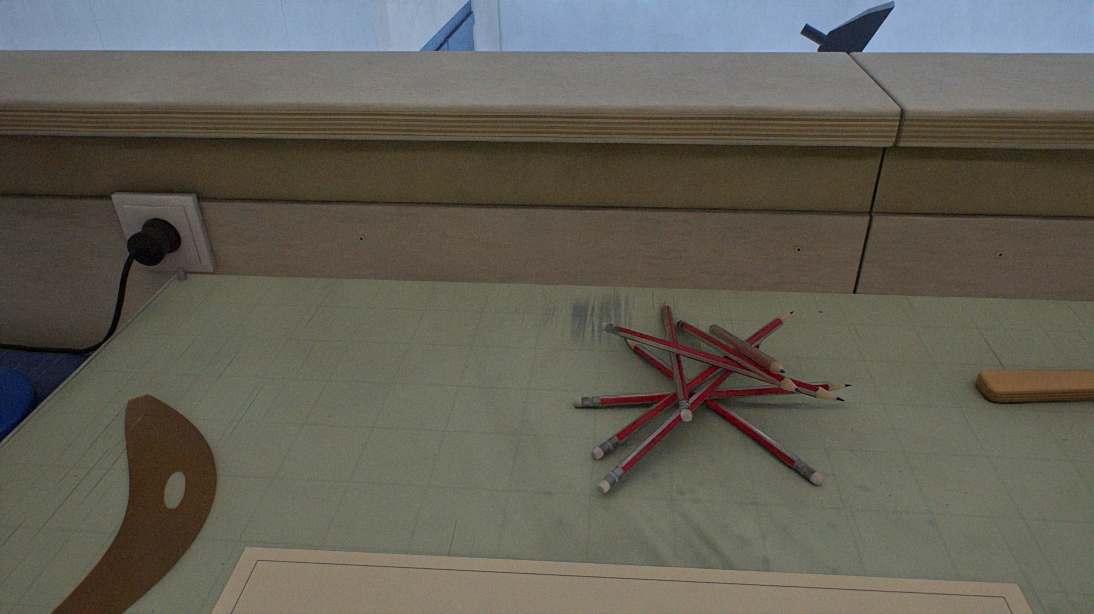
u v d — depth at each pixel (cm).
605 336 60.1
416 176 70.7
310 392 54.7
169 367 57.6
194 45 285.5
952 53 75.4
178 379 56.3
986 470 46.7
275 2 350.1
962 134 61.5
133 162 72.6
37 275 80.1
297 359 58.2
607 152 67.7
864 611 38.3
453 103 64.5
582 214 70.5
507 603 39.1
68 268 79.2
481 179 70.2
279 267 76.7
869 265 70.6
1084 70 69.3
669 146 66.9
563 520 44.0
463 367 56.9
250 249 75.9
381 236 73.7
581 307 63.8
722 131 63.2
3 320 83.8
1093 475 46.2
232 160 71.5
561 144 67.7
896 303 63.4
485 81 70.0
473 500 45.4
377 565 41.3
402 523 44.0
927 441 49.1
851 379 54.7
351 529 43.7
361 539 43.1
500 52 79.4
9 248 78.6
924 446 48.7
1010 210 67.1
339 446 49.7
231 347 59.7
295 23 372.0
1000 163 65.0
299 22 376.5
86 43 228.3
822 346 58.3
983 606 38.4
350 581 40.5
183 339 60.8
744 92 65.5
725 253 71.3
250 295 66.6
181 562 41.9
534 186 70.1
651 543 42.4
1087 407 51.6
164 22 266.5
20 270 79.9
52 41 214.7
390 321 62.5
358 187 71.8
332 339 60.4
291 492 46.3
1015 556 41.2
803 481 46.2
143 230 72.1
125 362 58.3
